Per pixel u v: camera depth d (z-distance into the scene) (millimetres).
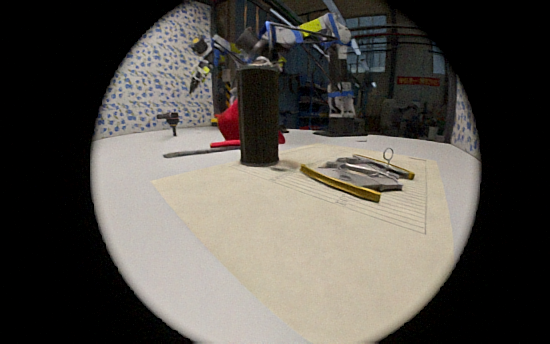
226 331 58
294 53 2851
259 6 1938
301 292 76
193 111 1124
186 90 1050
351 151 395
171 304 65
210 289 76
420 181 214
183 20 903
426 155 377
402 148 456
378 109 10420
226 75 1793
